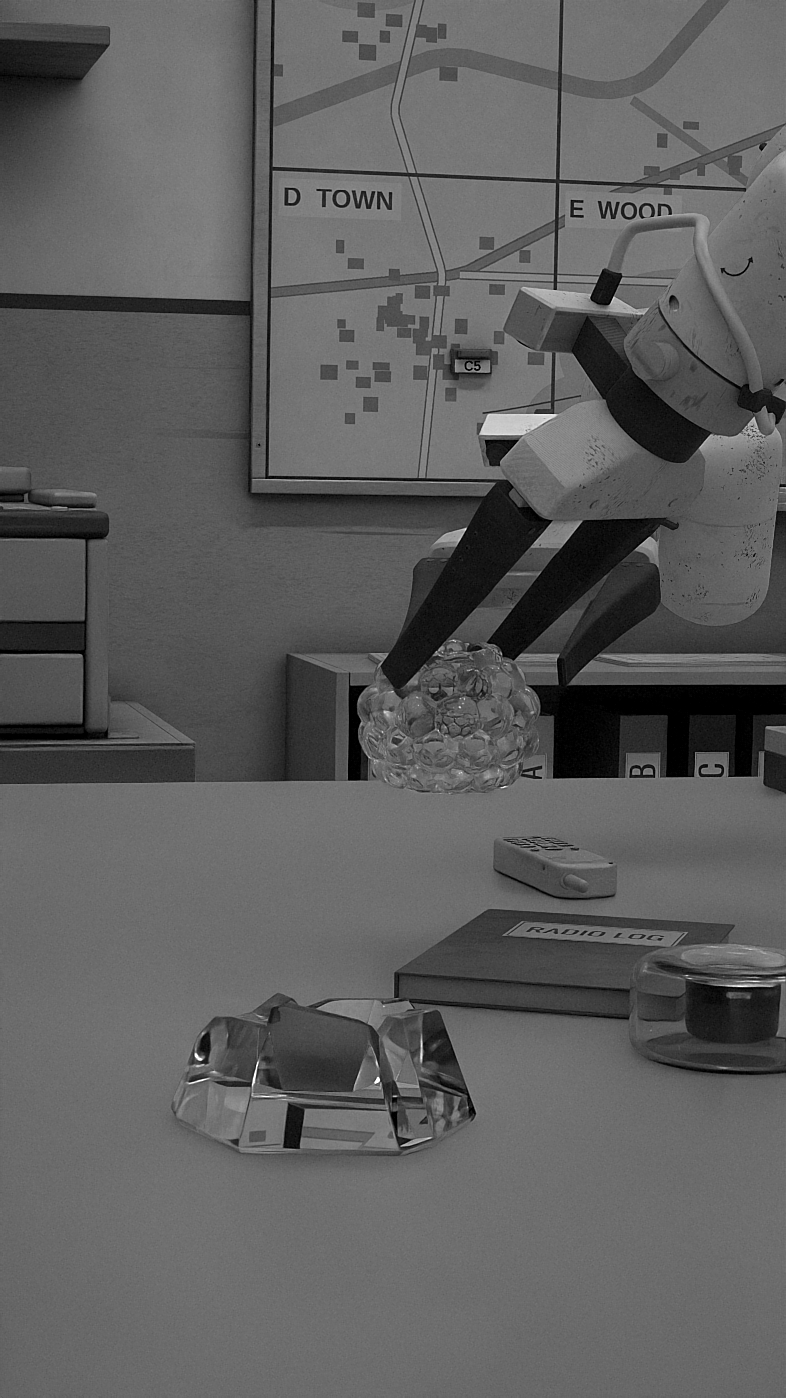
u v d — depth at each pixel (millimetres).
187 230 3179
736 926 1608
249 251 3199
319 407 3219
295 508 3242
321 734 3039
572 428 1282
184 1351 821
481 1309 867
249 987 1395
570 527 1579
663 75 3282
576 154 3265
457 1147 1074
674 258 3308
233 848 1898
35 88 3121
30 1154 1051
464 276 3247
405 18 3199
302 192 3189
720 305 1236
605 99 3267
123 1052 1236
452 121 3225
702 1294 887
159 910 1630
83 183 3145
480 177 3240
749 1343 838
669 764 3162
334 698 2967
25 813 2067
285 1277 898
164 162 3165
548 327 1294
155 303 3177
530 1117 1125
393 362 3236
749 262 1231
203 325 3194
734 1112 1140
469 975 1356
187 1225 957
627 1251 934
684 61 3287
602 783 2331
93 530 2726
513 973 1363
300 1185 1013
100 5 3130
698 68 3292
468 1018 1326
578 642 1449
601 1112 1136
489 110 3234
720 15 3292
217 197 3184
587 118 3264
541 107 3249
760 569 1691
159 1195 996
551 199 3263
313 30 3174
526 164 3252
